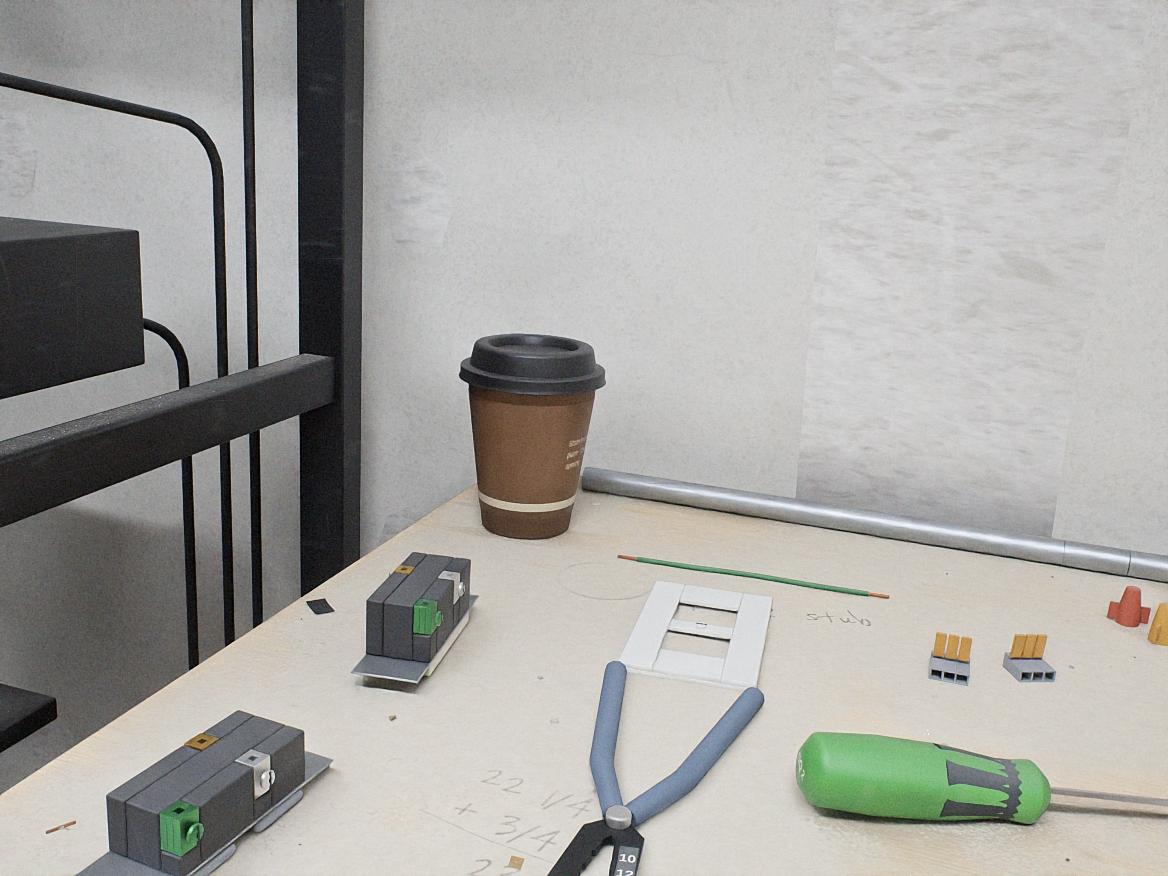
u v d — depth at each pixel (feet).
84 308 2.147
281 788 1.379
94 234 2.148
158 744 1.535
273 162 2.982
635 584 2.192
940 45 2.393
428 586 1.803
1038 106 2.359
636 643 1.898
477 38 2.722
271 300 3.082
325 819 1.392
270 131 2.963
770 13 2.491
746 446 2.739
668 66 2.589
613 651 1.899
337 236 2.713
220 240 2.658
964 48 2.379
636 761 1.566
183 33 2.980
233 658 1.793
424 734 1.602
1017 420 2.518
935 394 2.563
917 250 2.504
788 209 2.576
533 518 2.377
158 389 3.278
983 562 2.431
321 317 2.779
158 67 3.029
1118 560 2.382
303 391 2.662
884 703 1.776
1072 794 1.480
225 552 2.865
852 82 2.467
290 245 3.023
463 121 2.782
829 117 2.499
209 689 1.690
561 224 2.761
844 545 2.483
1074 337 2.440
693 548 2.409
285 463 3.192
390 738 1.586
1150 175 2.323
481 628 1.956
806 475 2.705
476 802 1.447
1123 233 2.364
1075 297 2.421
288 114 2.934
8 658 3.736
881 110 2.461
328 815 1.401
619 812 1.391
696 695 1.764
